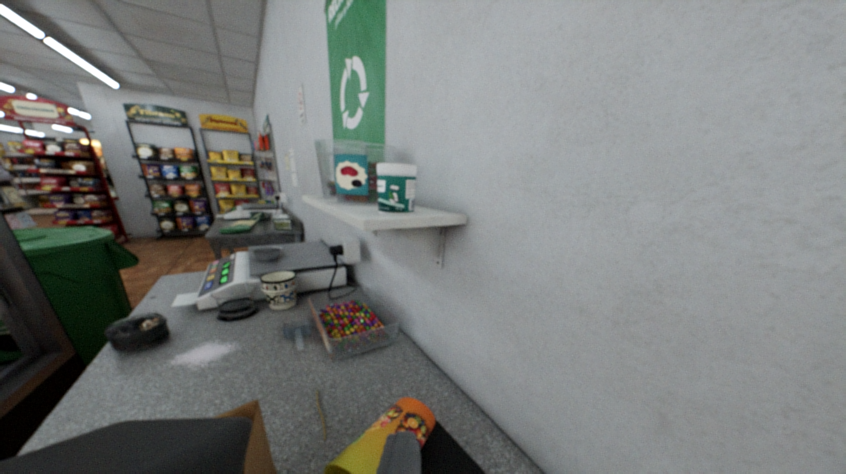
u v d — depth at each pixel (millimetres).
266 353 549
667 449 228
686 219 196
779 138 157
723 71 170
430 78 417
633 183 219
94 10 1774
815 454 163
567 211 269
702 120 181
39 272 1186
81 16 1852
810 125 148
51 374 902
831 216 146
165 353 537
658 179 206
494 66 315
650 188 210
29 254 1133
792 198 156
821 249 151
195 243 3845
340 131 816
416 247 537
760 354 176
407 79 471
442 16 374
